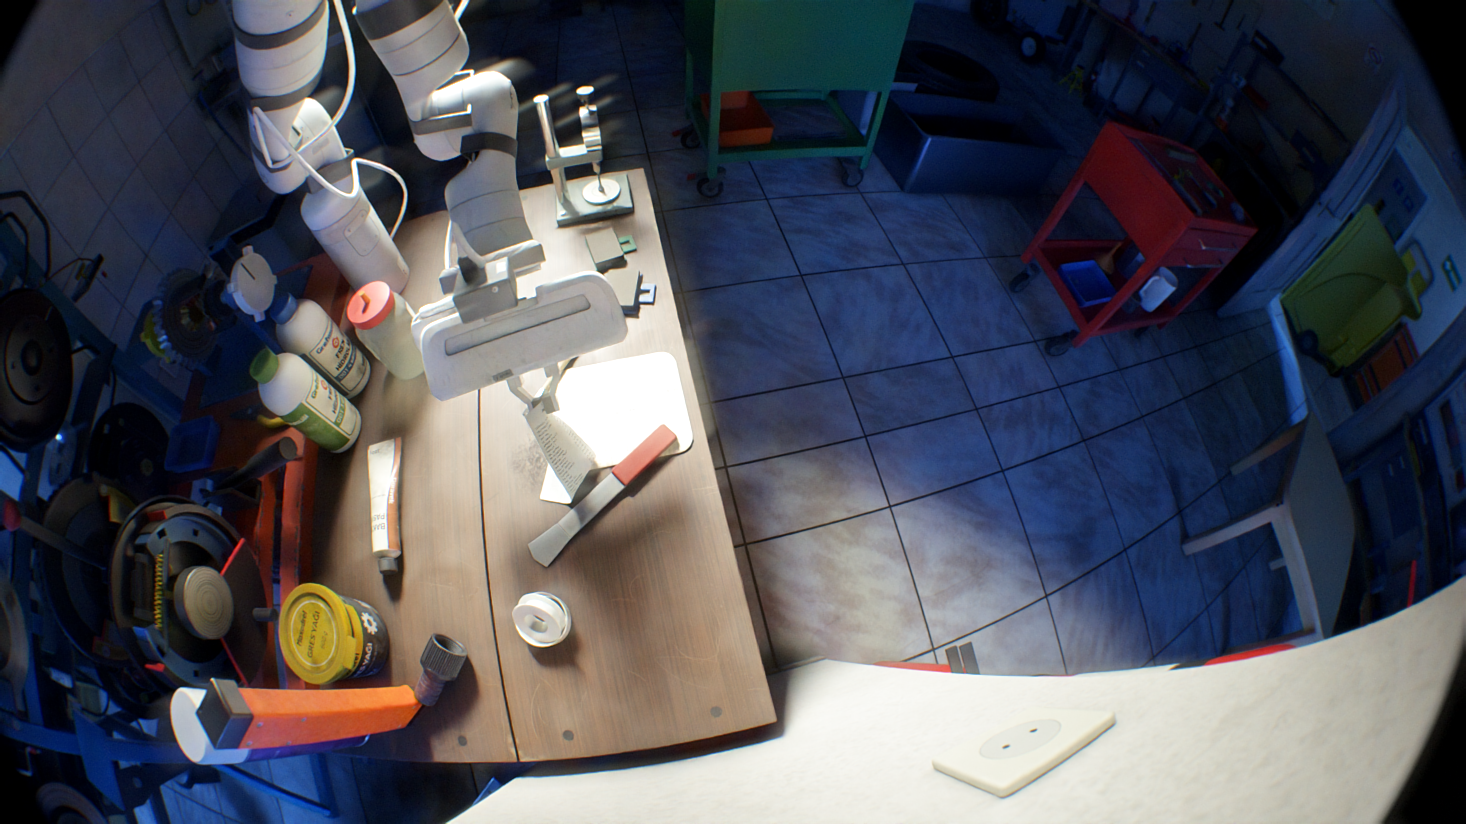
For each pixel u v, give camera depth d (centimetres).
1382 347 111.7
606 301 43.6
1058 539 118.5
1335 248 122.7
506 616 44.8
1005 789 15.3
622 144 190.4
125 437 46.4
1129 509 122.4
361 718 28.7
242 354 57.1
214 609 29.3
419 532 48.1
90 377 34.7
